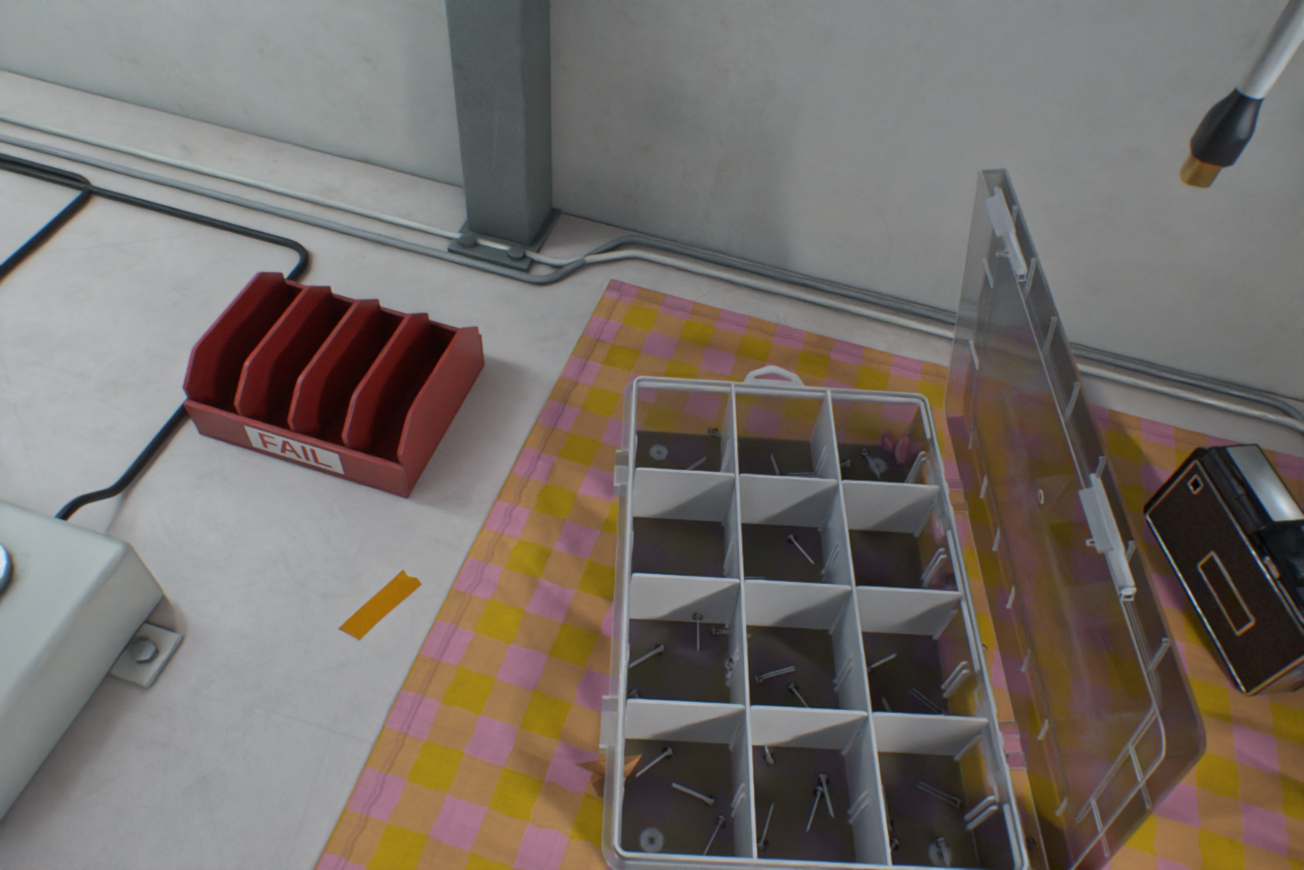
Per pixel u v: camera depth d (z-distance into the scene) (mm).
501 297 656
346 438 524
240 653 483
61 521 464
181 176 717
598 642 497
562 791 448
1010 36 525
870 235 654
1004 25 522
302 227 689
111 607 457
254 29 685
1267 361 632
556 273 665
